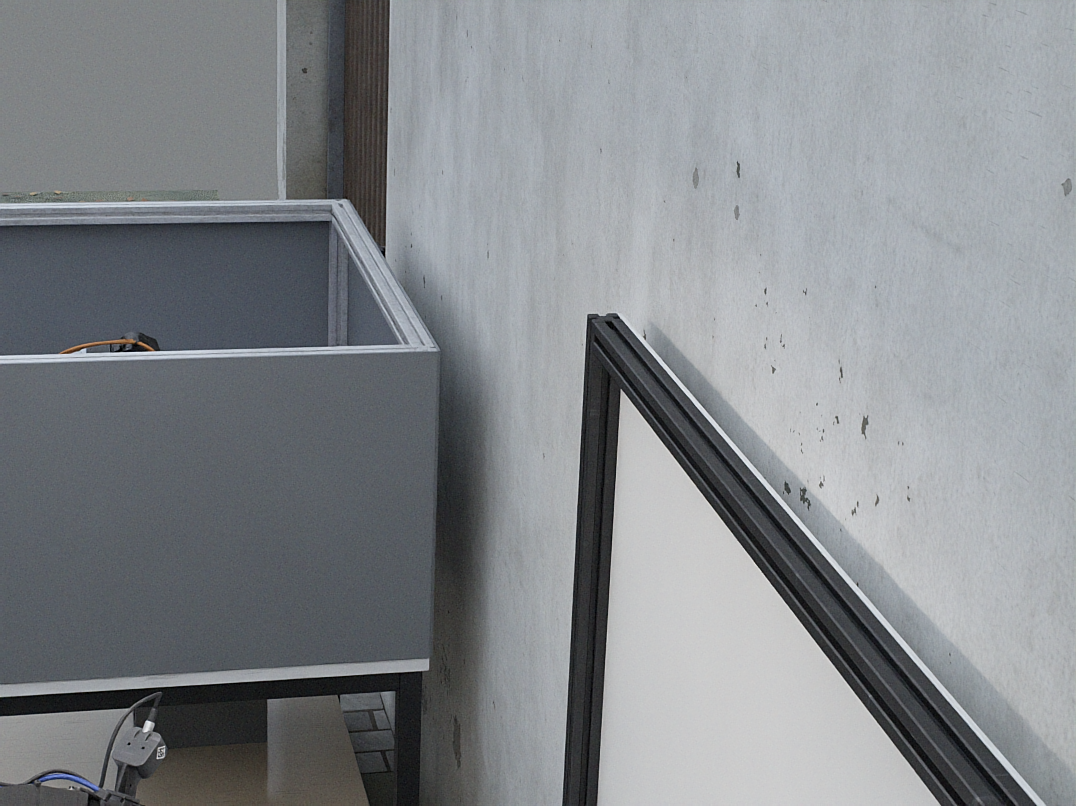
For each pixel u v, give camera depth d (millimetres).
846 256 1963
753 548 1954
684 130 2467
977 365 1685
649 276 2639
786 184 2121
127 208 4497
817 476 2059
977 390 1686
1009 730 1648
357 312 4530
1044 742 1588
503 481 3596
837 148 1977
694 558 2297
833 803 1871
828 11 1988
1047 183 1553
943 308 1747
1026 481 1604
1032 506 1595
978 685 1703
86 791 2199
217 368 3489
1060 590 1554
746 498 2006
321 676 3727
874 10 1875
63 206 4471
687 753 2348
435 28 4114
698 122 2411
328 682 3745
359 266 4192
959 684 1740
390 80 4712
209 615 3634
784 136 2122
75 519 3523
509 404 3524
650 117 2610
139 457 3511
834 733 1863
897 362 1849
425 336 3646
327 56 6985
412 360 3560
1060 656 1557
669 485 2392
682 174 2481
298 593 3657
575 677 2730
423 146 4300
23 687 3609
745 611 2117
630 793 2615
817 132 2028
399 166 4623
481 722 3871
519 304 3418
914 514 1822
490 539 3728
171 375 3476
